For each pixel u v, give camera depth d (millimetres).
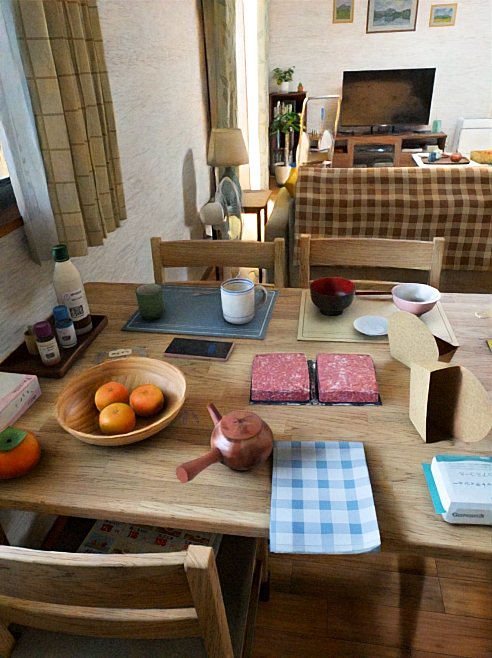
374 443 841
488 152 4235
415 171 2313
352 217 2298
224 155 2737
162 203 2372
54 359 1074
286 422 898
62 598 599
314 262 1533
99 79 1390
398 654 1205
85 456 841
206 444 855
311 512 713
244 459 757
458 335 1143
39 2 1094
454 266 2306
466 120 5333
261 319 1242
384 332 1140
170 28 2374
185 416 924
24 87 1178
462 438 827
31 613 657
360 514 702
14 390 941
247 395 974
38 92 1174
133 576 567
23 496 769
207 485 773
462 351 1083
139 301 1229
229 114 3157
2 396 926
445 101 5581
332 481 763
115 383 933
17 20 1101
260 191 3168
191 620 639
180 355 1101
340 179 2346
